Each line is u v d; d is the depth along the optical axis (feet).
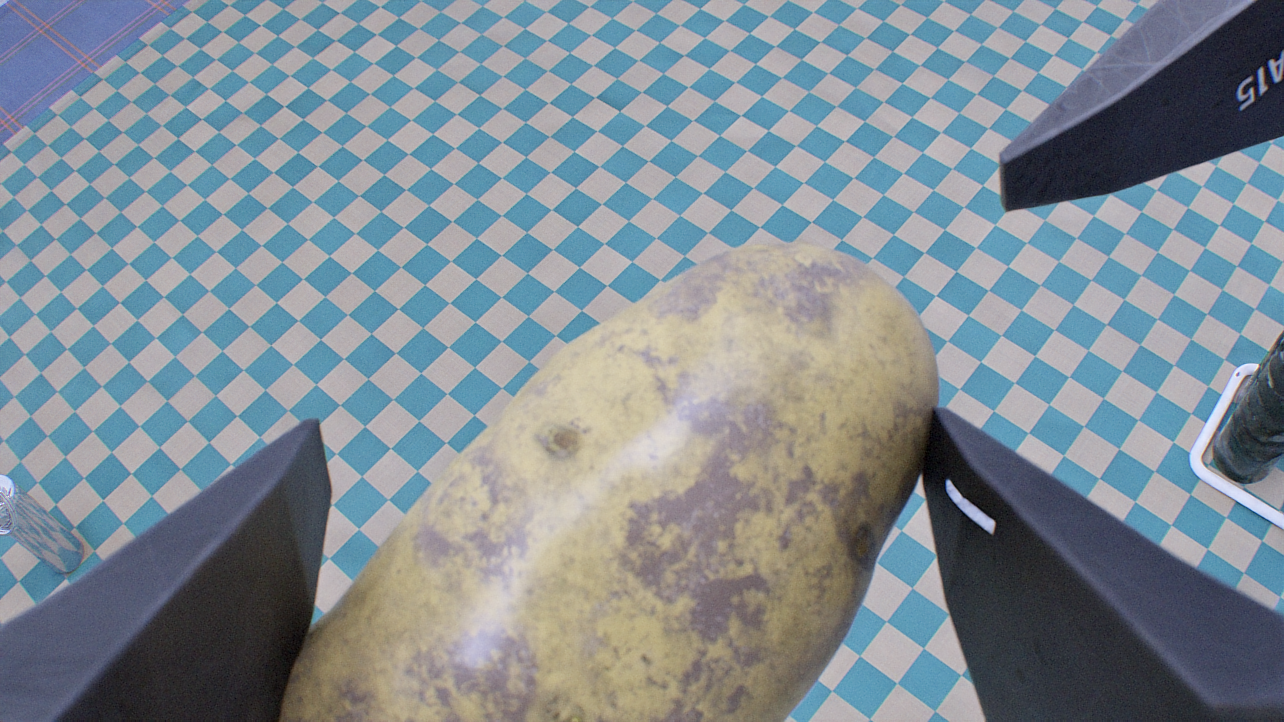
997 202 1.554
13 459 1.462
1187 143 0.458
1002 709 0.353
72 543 1.345
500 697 0.344
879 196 1.576
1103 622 0.287
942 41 1.733
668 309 0.398
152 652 0.281
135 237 1.656
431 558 0.367
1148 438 1.343
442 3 1.877
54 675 0.253
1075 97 0.421
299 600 0.378
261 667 0.349
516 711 0.344
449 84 1.767
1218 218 1.512
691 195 1.603
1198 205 1.526
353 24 1.870
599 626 0.353
